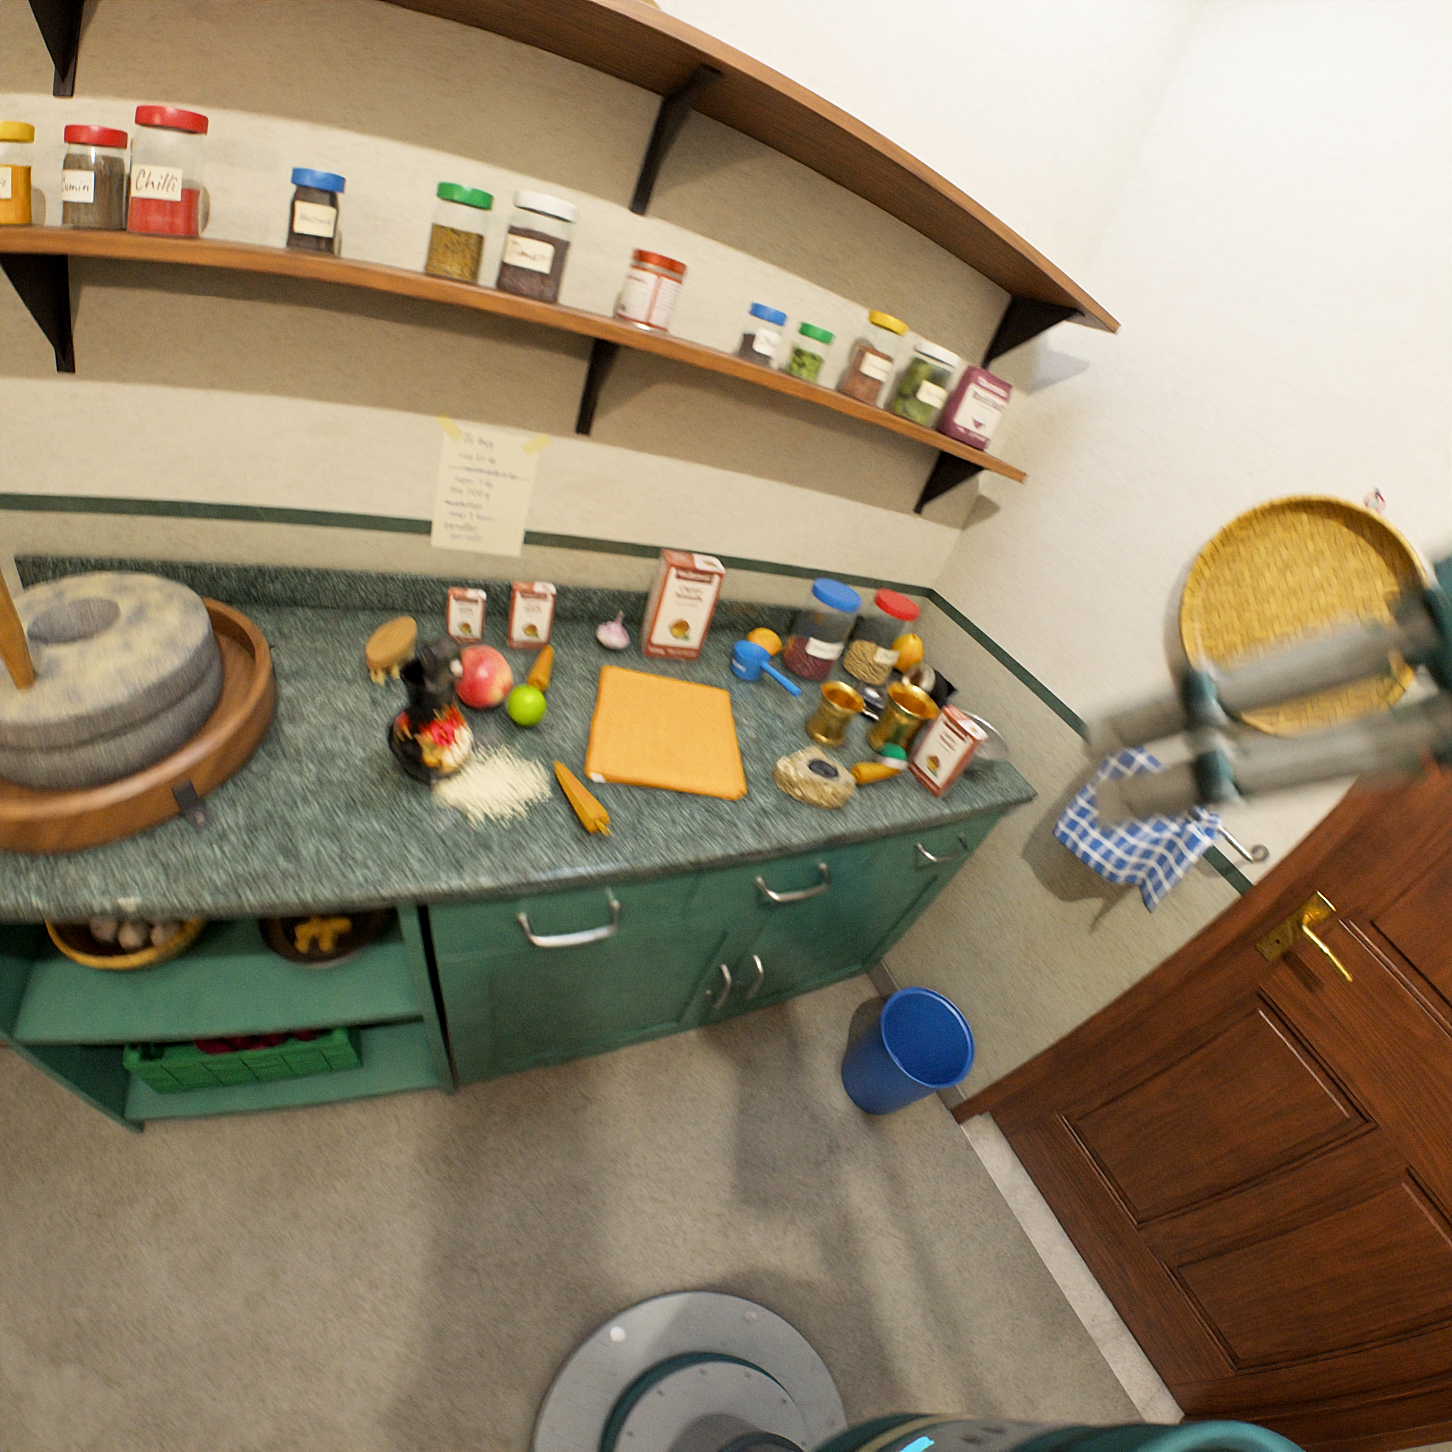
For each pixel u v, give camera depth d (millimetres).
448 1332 623
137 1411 300
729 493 1039
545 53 502
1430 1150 529
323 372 625
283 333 570
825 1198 1041
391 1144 839
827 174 726
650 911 789
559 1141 975
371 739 647
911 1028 1349
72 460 498
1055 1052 1068
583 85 545
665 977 979
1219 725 201
